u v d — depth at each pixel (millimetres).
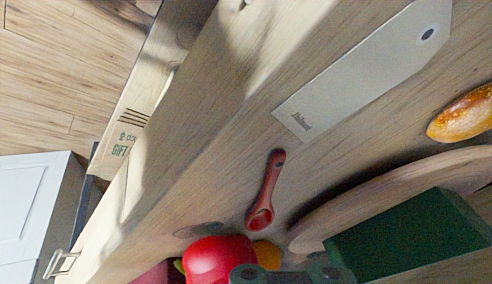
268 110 121
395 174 199
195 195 177
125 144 814
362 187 209
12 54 705
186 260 240
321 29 91
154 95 724
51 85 810
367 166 217
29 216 852
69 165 1047
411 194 238
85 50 747
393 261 253
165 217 196
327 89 118
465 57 126
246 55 144
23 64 735
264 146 147
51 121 926
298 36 93
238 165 158
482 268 425
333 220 244
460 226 214
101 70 812
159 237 230
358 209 233
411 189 222
